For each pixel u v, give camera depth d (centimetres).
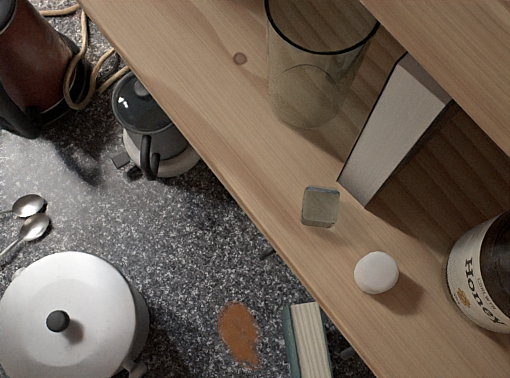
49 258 64.9
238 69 42.4
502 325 32.2
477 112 9.1
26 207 82.1
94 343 61.9
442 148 40.8
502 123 8.7
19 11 68.8
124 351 62.1
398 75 23.4
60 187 83.2
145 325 72.7
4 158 84.4
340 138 40.9
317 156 40.4
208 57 42.6
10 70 72.3
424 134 25.2
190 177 84.1
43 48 74.9
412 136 26.3
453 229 39.1
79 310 62.9
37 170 83.9
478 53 8.1
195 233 81.6
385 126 27.7
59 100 82.9
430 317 37.3
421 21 8.8
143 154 69.0
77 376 61.1
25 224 80.9
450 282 35.7
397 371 36.2
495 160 40.6
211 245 81.1
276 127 41.0
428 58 9.2
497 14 7.4
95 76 86.7
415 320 37.2
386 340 36.8
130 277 79.6
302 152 40.5
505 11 7.3
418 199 39.6
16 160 84.3
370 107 41.7
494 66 8.0
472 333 37.0
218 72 42.3
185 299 78.8
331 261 38.2
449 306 37.5
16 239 80.8
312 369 57.7
